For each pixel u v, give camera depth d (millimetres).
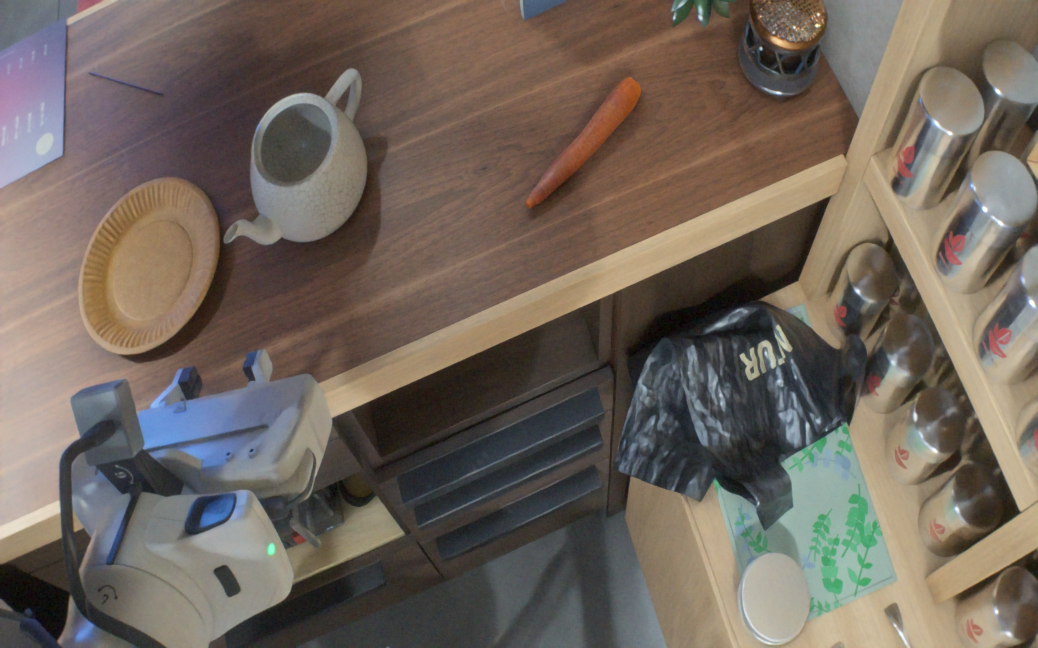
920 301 969
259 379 544
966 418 868
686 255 831
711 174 823
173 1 965
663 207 810
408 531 1290
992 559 725
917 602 868
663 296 951
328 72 900
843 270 935
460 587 1608
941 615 860
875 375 916
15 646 382
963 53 695
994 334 652
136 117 894
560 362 1071
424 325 772
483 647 1561
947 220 691
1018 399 671
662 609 1415
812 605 874
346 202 782
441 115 867
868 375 935
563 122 856
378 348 765
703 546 909
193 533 420
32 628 372
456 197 826
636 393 970
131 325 786
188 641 411
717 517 921
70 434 744
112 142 882
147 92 908
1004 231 626
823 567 890
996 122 694
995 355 659
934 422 841
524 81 880
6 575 1632
